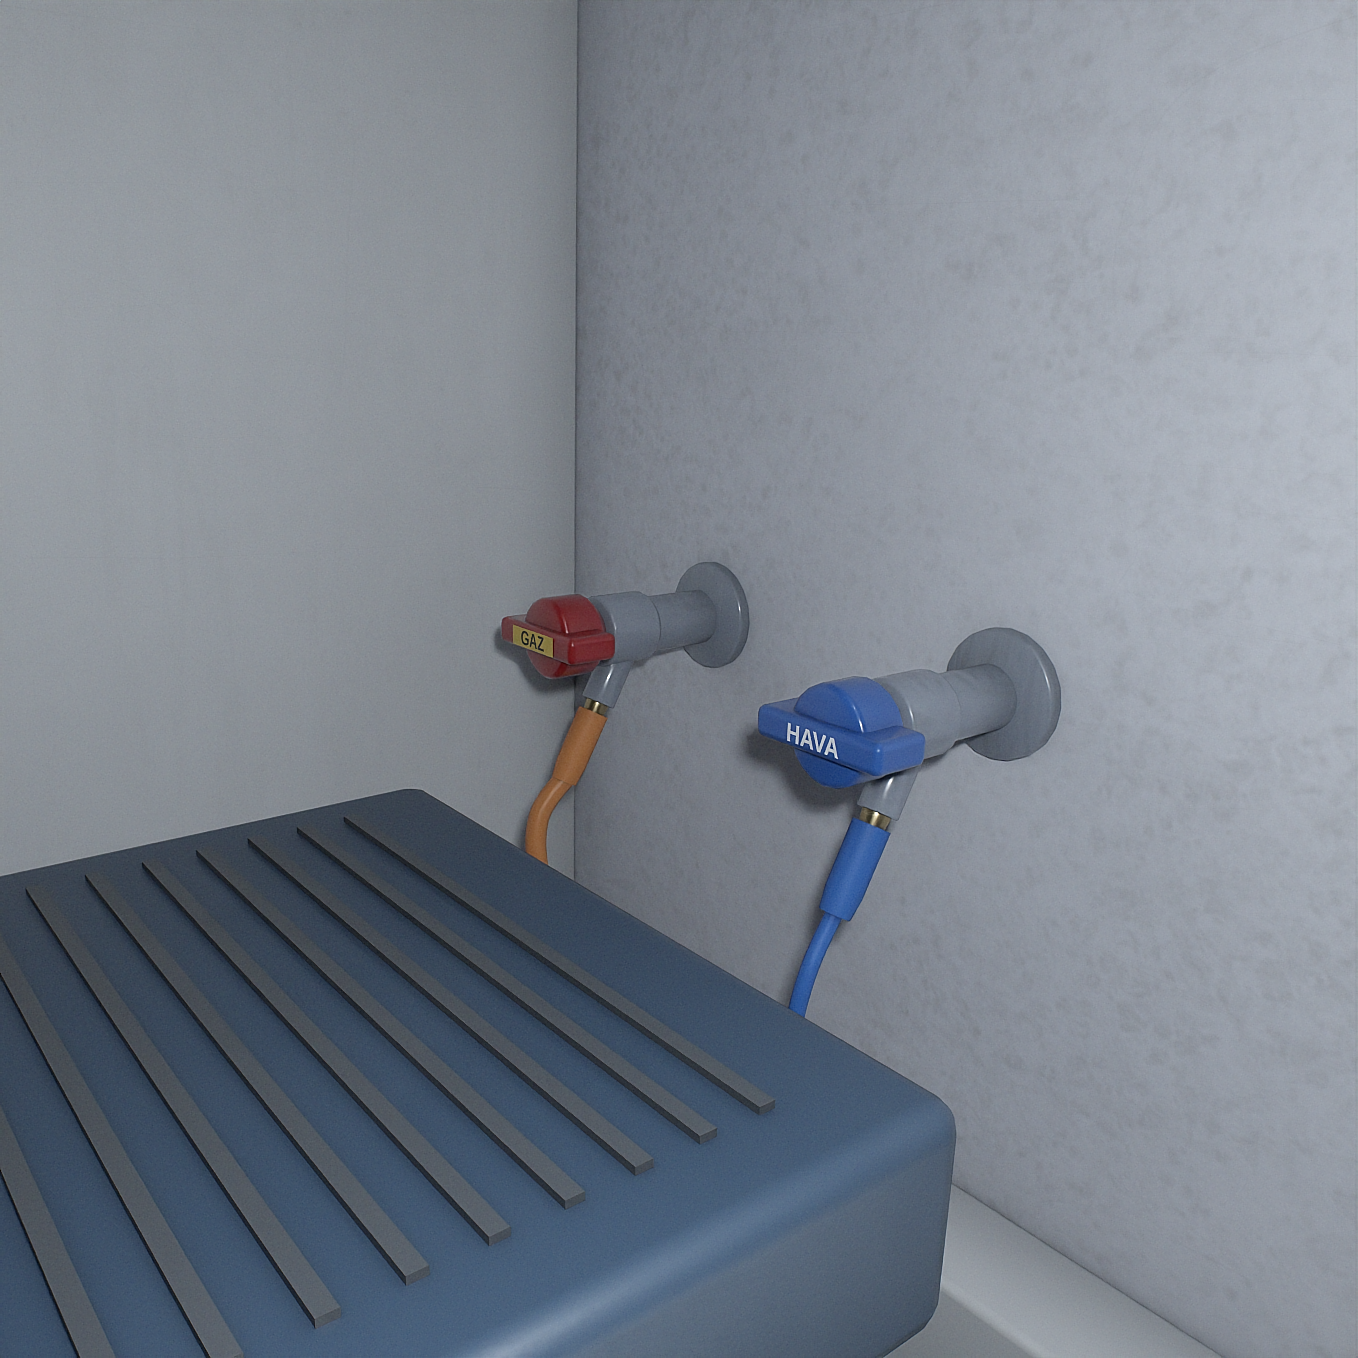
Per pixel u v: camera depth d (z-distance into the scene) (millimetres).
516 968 155
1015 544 427
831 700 379
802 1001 402
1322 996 365
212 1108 124
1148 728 397
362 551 562
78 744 501
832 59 457
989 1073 472
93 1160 115
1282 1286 388
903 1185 124
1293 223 338
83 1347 92
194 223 484
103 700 503
